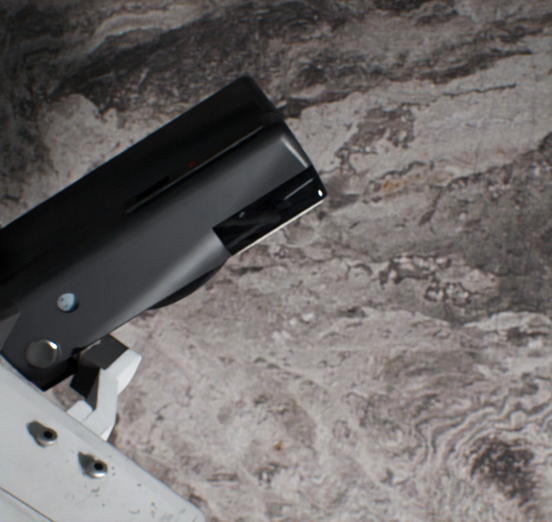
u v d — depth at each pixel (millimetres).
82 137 528
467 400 495
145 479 351
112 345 397
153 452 494
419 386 497
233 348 504
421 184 518
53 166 526
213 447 494
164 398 500
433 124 525
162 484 353
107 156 526
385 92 529
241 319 507
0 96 534
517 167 519
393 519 485
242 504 488
